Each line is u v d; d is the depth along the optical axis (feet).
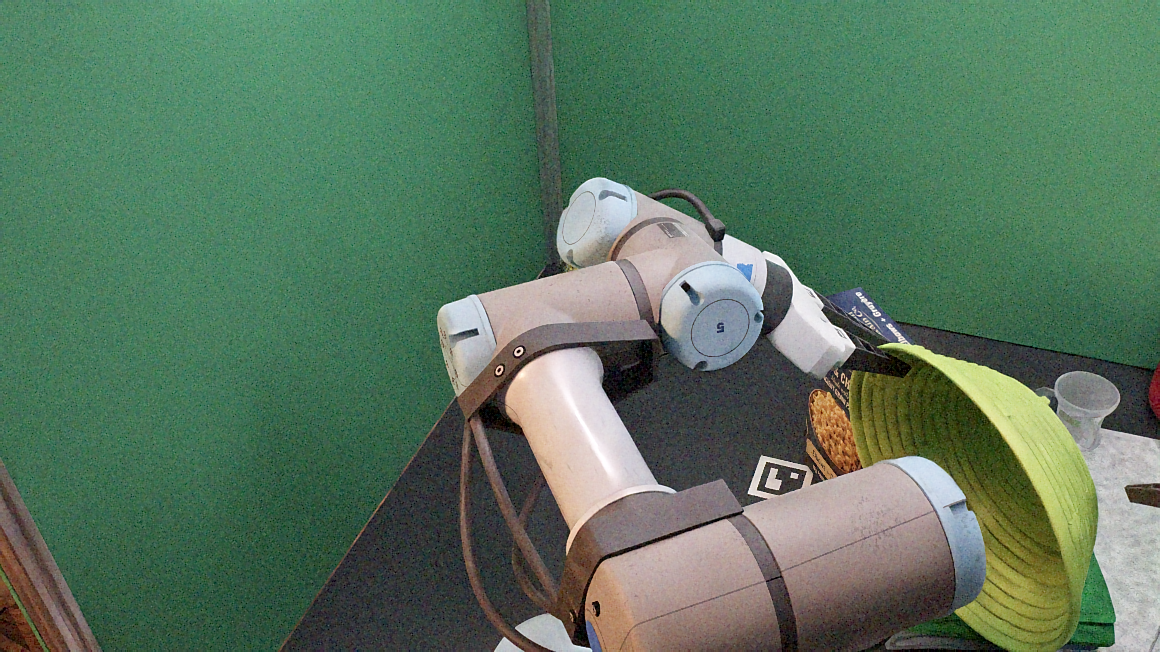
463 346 2.013
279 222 2.827
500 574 3.424
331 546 3.416
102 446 2.378
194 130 2.457
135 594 2.578
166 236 2.439
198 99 2.450
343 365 3.270
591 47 4.067
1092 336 4.031
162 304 2.470
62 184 2.133
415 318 3.649
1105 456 3.686
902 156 3.877
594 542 1.600
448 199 3.707
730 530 1.601
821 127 3.924
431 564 3.466
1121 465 3.651
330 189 3.020
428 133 3.484
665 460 3.774
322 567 3.388
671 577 1.536
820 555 1.569
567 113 4.280
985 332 4.186
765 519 1.614
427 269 3.662
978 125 3.710
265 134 2.701
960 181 3.854
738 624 1.522
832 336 2.527
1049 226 3.834
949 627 3.056
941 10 3.526
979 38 3.536
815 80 3.825
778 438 3.833
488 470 1.910
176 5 2.329
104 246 2.269
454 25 3.506
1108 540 3.412
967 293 4.113
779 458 3.758
